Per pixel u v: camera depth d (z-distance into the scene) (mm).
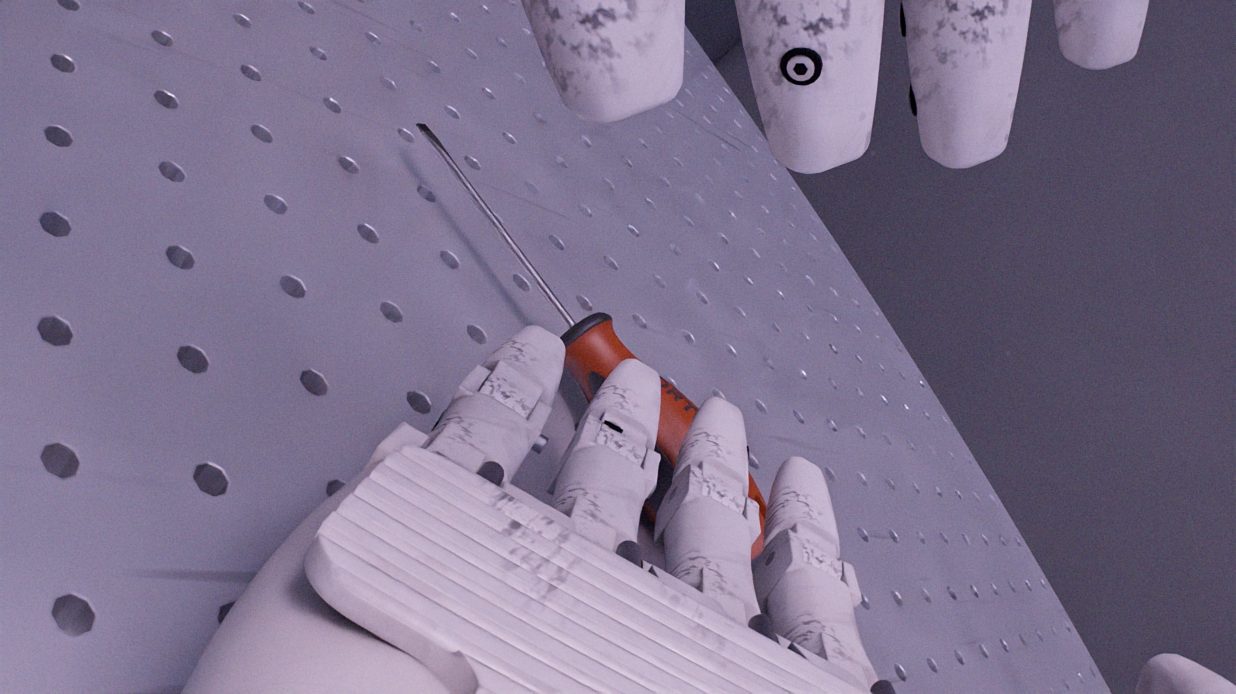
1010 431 696
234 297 176
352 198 227
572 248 297
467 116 306
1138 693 126
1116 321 655
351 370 188
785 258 462
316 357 183
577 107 71
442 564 65
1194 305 616
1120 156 674
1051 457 670
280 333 180
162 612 125
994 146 95
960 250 755
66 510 123
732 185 480
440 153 245
